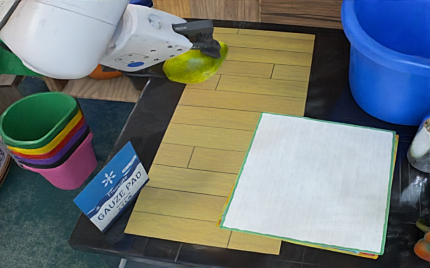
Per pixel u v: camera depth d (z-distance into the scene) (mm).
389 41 790
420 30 762
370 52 582
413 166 653
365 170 650
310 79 791
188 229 598
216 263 565
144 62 543
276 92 768
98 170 1728
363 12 715
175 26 507
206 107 751
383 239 572
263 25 911
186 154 685
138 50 499
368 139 689
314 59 829
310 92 769
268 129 709
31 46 317
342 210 605
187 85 790
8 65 1538
